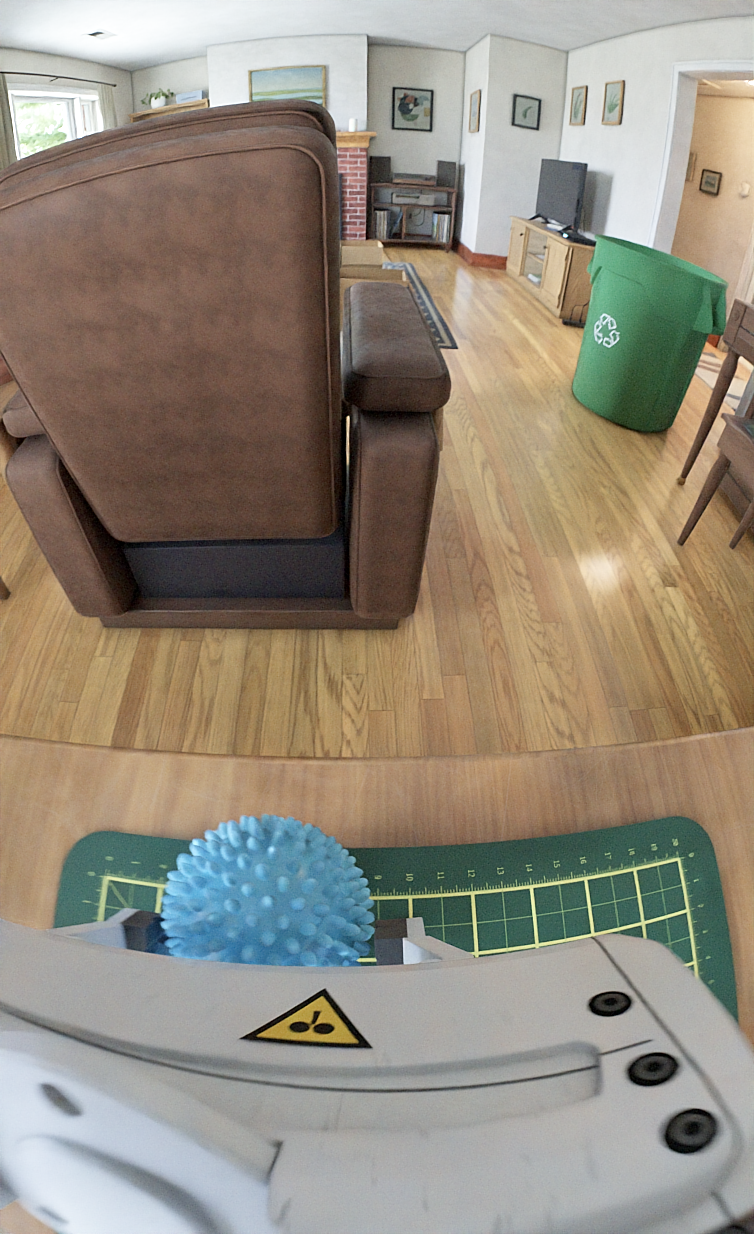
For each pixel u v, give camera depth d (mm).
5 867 176
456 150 3654
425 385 769
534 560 1366
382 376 770
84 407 626
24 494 822
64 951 87
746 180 1979
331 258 471
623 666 1134
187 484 808
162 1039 61
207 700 1087
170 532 938
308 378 617
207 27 1924
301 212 405
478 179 3308
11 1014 60
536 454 1723
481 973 81
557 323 2844
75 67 1928
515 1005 67
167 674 1129
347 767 216
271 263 459
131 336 528
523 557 1373
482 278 3575
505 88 2482
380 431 792
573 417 1936
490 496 1550
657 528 1477
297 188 380
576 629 1209
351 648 1178
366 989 80
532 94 2485
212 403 651
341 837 196
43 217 361
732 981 133
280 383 622
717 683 1089
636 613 1242
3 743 217
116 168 340
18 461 790
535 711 1064
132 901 172
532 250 3292
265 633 1206
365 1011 72
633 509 1536
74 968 81
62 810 198
